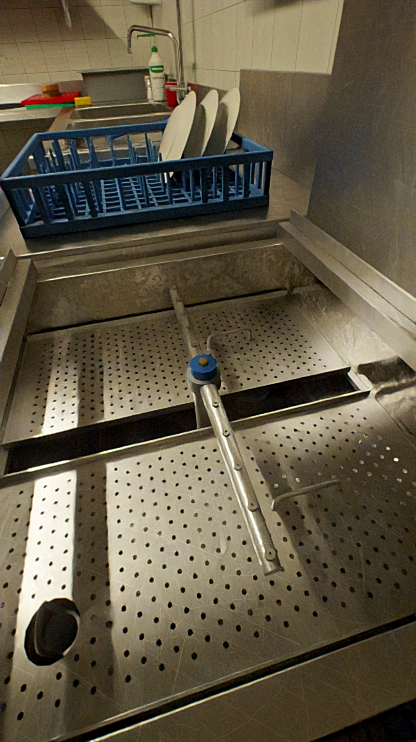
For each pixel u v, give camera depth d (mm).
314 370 529
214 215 656
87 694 270
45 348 599
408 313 384
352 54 429
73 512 379
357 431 442
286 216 636
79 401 502
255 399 683
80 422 473
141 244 596
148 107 1944
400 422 444
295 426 452
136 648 289
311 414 466
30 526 369
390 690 185
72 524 369
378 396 478
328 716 179
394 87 378
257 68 930
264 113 883
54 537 360
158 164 580
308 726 177
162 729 178
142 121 1528
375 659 195
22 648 293
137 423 658
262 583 321
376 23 384
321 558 334
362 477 395
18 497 395
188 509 376
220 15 1103
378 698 183
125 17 2177
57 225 606
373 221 454
